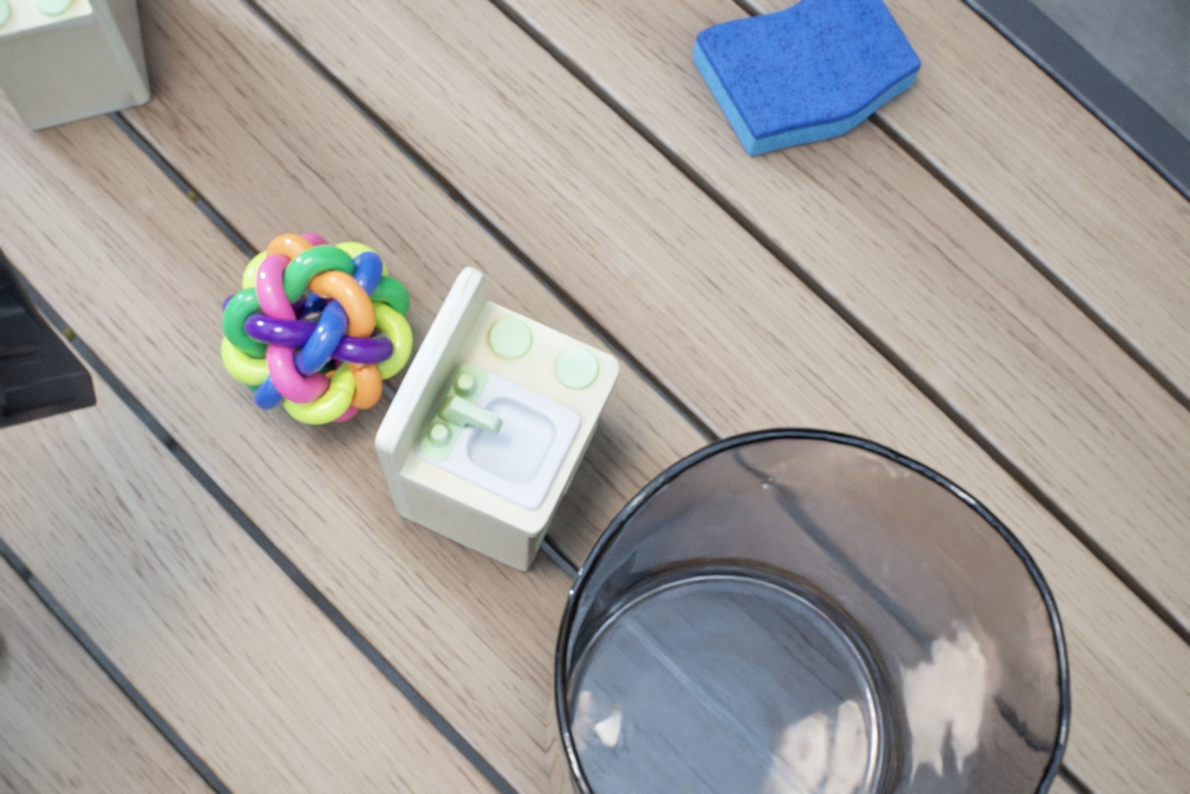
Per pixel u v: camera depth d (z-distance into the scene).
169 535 0.715
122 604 0.704
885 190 0.785
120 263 0.750
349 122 0.778
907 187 0.786
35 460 0.721
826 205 0.780
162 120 0.773
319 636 0.706
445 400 0.635
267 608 0.708
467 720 0.699
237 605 0.708
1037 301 0.773
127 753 0.685
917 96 0.801
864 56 0.775
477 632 0.711
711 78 0.782
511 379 0.647
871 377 0.756
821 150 0.789
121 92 0.757
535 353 0.650
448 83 0.788
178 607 0.706
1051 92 0.807
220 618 0.705
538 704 0.703
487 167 0.776
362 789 0.688
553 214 0.771
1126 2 1.674
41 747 0.683
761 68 0.769
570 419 0.639
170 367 0.737
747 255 0.771
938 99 0.801
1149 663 0.724
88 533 0.713
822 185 0.783
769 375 0.754
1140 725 0.716
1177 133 0.805
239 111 0.776
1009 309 0.770
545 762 0.696
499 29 0.798
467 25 0.798
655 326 0.757
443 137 0.779
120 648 0.699
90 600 0.704
